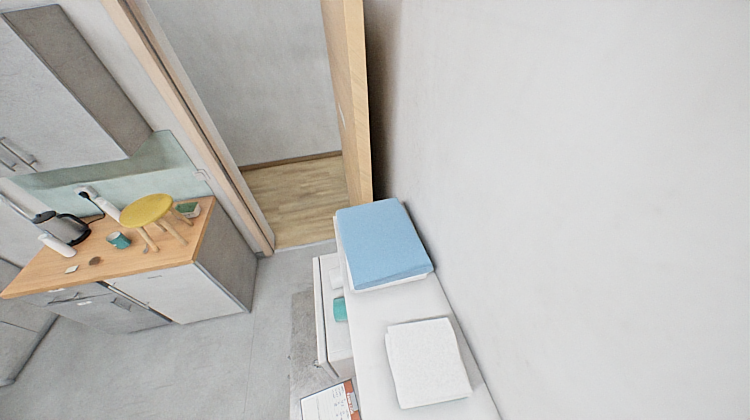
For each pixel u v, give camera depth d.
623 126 0.200
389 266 0.665
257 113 3.168
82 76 1.120
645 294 0.206
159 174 1.715
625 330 0.227
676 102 0.167
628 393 0.236
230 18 2.470
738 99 0.142
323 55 2.851
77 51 1.119
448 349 0.525
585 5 0.210
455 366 0.503
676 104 0.168
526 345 0.373
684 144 0.167
